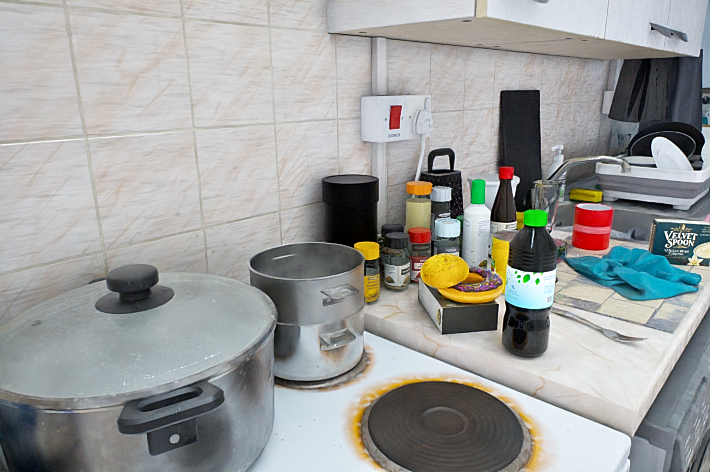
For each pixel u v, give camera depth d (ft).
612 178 5.506
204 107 2.505
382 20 2.729
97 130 2.158
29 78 1.945
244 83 2.649
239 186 2.739
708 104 9.062
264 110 2.772
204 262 2.662
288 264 2.609
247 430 1.655
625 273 3.107
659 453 2.268
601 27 3.429
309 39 2.915
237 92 2.628
